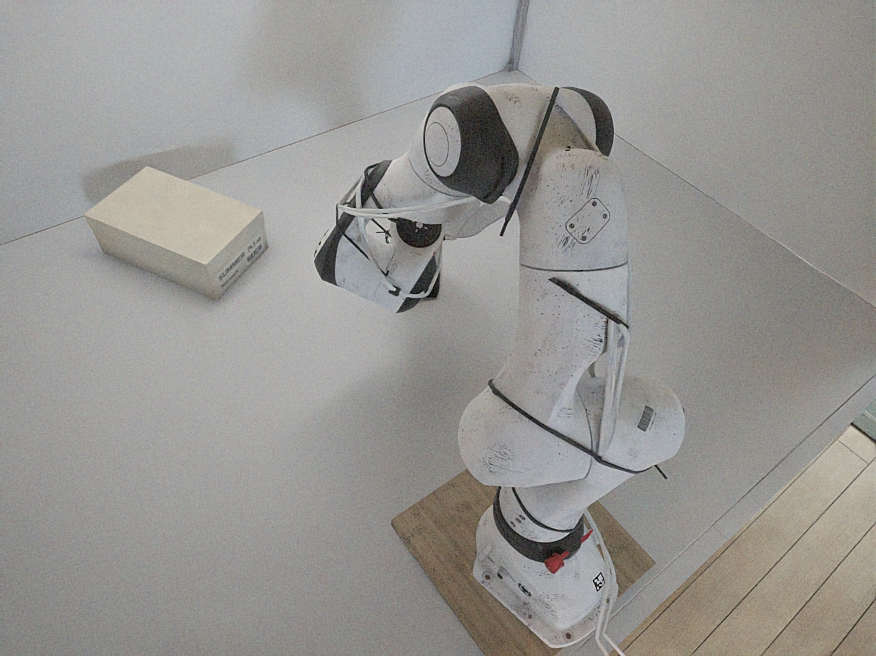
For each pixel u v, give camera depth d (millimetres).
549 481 675
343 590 922
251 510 991
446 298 1302
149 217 1251
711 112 1469
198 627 879
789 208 1418
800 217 1407
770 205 1452
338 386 1148
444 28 1672
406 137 1659
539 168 611
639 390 685
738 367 1232
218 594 908
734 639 1613
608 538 977
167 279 1285
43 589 899
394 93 1711
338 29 1481
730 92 1411
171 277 1272
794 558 1759
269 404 1115
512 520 820
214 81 1378
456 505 997
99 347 1172
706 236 1477
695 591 1685
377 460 1059
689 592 1682
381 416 1113
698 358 1241
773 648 1605
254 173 1526
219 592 910
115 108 1287
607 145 691
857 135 1241
